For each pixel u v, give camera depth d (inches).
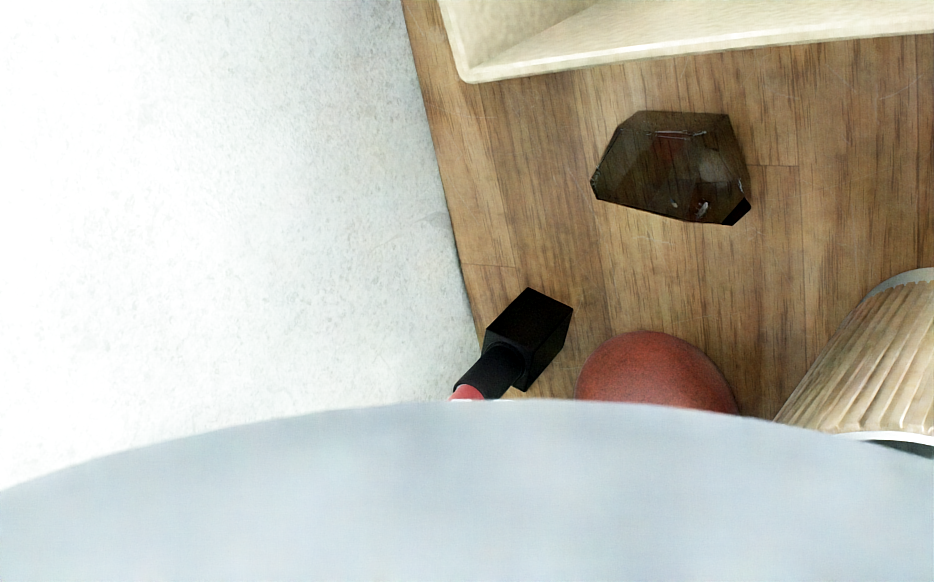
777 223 11.53
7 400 8.35
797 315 12.01
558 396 15.22
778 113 10.79
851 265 11.21
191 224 10.29
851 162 10.56
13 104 8.15
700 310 12.85
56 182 8.68
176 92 9.91
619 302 13.57
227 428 1.98
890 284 10.66
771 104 10.78
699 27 6.14
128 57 9.28
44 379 8.72
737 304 12.46
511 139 13.18
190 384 10.45
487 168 13.68
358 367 13.14
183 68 9.96
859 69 9.95
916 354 8.34
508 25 7.36
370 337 13.33
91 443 9.27
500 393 12.87
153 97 9.64
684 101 11.41
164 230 9.95
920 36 9.35
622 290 13.43
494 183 13.75
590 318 14.02
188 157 10.16
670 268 12.78
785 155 11.01
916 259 10.66
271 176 11.34
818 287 11.63
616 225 12.93
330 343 12.57
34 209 8.48
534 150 13.06
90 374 9.22
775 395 12.83
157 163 9.78
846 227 11.01
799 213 11.28
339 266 12.61
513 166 13.40
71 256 8.91
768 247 11.77
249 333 11.23
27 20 8.16
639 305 13.40
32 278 8.53
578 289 13.87
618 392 11.80
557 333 13.84
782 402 12.82
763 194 11.44
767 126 10.96
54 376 8.82
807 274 11.63
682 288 12.84
